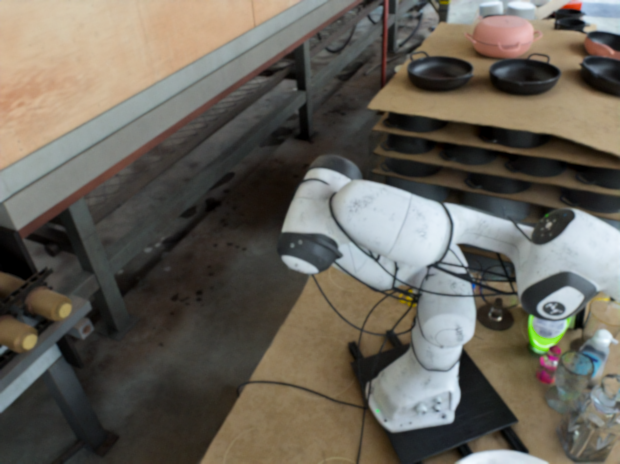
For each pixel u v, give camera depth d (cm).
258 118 433.8
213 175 280.1
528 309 79.8
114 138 155.9
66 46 135.7
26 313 119.4
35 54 128.2
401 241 77.4
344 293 155.6
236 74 208.3
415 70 211.9
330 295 155.3
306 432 119.5
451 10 648.8
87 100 145.7
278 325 237.0
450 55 231.5
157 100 170.6
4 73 122.0
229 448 117.3
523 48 220.5
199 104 190.4
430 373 111.8
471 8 651.3
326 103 436.8
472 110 184.1
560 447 113.4
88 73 144.0
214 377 215.5
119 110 156.4
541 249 74.6
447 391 113.7
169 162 262.5
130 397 209.7
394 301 151.8
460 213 83.0
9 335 109.6
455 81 193.5
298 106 357.5
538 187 192.4
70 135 142.0
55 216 205.7
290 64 362.4
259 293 254.7
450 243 78.6
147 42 162.3
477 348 136.4
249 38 212.7
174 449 190.4
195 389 211.1
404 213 77.2
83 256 211.1
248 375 215.4
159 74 170.0
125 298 256.9
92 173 151.1
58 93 136.6
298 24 247.2
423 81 196.1
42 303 117.2
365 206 77.7
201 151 391.4
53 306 116.2
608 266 72.0
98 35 144.3
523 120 175.6
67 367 168.1
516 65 206.5
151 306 251.3
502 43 218.2
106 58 148.6
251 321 239.9
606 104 189.1
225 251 282.8
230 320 241.1
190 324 240.4
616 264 72.1
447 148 196.0
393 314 147.7
